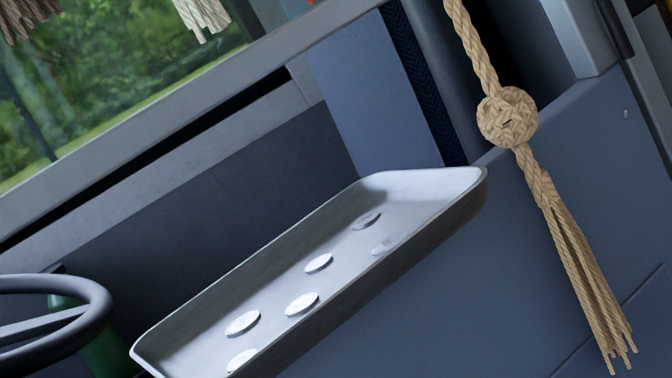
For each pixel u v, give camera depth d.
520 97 0.550
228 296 0.594
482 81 0.554
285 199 1.459
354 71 1.011
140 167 1.395
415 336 0.560
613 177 0.646
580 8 0.633
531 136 0.563
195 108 0.491
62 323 1.009
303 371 0.521
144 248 1.411
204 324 0.579
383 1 0.552
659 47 0.681
